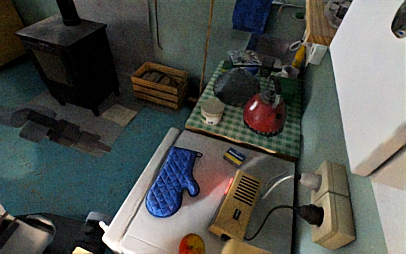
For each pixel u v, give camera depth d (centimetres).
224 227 61.6
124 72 257.5
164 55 225.5
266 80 123.1
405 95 18.1
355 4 36.2
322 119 74.6
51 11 236.1
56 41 158.6
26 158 175.7
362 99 24.9
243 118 98.3
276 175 81.3
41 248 83.0
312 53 97.7
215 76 122.7
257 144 89.8
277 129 92.1
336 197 44.7
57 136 75.9
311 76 107.1
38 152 180.3
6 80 243.4
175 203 69.6
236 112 102.7
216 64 212.1
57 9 231.5
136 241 63.7
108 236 64.5
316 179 50.2
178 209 69.4
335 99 68.3
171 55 222.6
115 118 211.4
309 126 86.8
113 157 181.4
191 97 225.5
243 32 182.8
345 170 49.6
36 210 148.0
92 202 154.2
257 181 72.5
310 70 112.9
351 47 32.6
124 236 65.9
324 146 66.2
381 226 34.5
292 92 104.1
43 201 152.5
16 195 154.3
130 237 64.4
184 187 74.6
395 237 31.3
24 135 71.1
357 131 24.0
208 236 65.9
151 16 200.9
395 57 21.0
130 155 183.8
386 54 22.7
